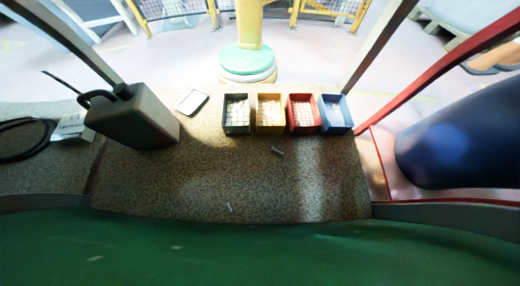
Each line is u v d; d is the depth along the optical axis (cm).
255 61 79.0
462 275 13.6
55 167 49.5
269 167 49.0
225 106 55.8
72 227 28.4
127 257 19.4
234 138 53.7
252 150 51.6
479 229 17.6
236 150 51.7
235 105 56.0
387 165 57.4
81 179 47.4
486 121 28.4
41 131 58.1
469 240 22.2
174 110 59.9
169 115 48.4
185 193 45.7
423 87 39.5
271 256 25.3
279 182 46.8
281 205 43.9
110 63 116.1
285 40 118.6
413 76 101.8
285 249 29.1
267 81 85.3
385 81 97.6
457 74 105.8
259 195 45.3
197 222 60.0
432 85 98.0
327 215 42.2
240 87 64.4
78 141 51.9
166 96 63.5
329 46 115.3
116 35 142.9
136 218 55.1
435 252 18.6
